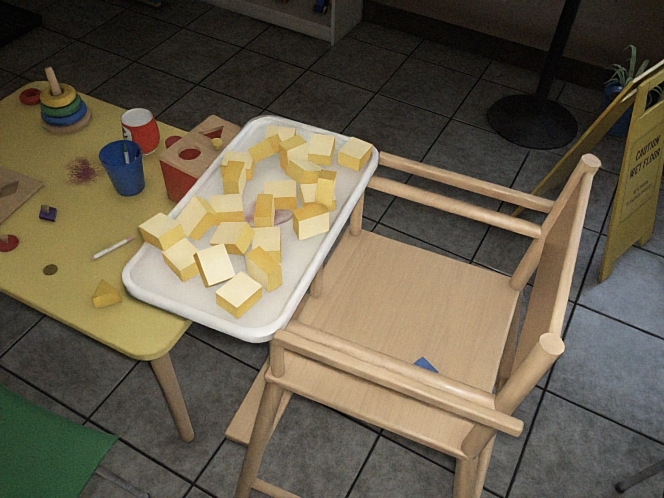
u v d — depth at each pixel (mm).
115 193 1307
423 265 1106
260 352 1635
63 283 1144
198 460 1437
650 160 1703
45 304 1111
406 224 1965
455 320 1029
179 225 868
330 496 1391
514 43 2538
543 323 719
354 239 1143
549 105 2391
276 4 2729
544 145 2237
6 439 1146
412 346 992
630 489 1423
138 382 1566
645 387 1601
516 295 1068
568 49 2448
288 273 874
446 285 1077
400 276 1088
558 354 642
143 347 1058
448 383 782
